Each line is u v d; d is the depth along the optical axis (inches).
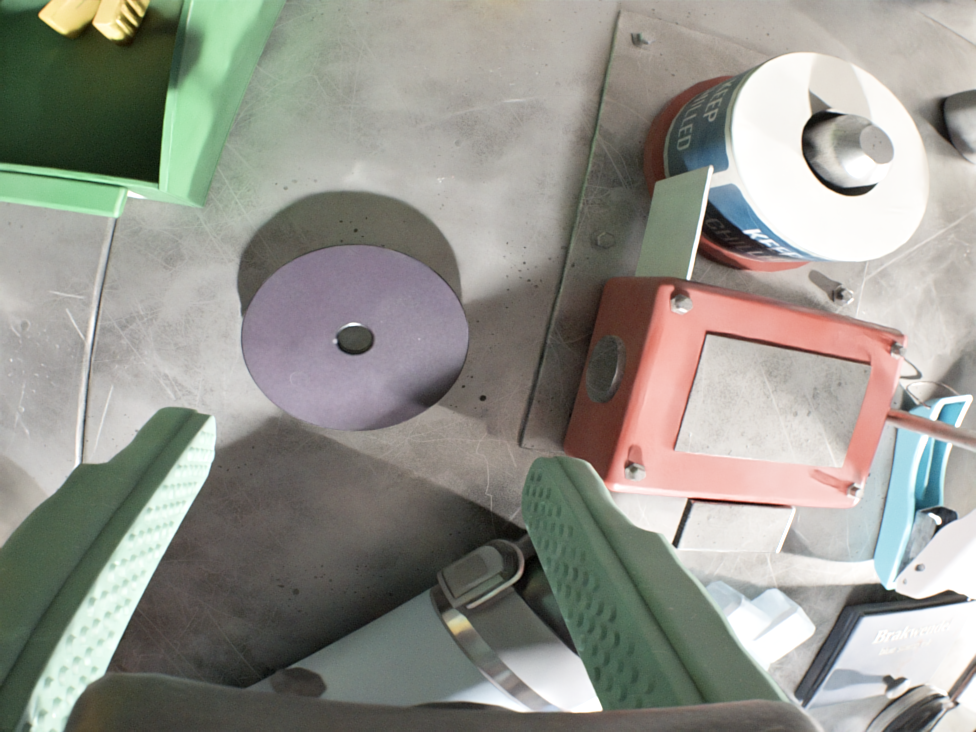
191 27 5.84
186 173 7.94
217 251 9.60
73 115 8.69
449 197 9.94
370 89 9.47
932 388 11.88
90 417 9.73
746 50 9.98
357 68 9.38
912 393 11.27
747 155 7.76
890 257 11.21
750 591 12.02
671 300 8.19
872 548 12.36
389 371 9.73
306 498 10.44
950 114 10.55
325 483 10.44
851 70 7.76
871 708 13.72
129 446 4.17
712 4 9.90
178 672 10.68
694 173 8.51
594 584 3.72
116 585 2.95
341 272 9.39
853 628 11.97
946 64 10.76
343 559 10.71
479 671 8.18
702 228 9.80
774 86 7.65
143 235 9.38
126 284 9.47
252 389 10.03
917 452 11.23
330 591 10.78
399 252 9.46
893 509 11.83
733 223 8.86
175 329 9.71
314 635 10.89
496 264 10.22
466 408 10.54
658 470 8.62
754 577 11.96
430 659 8.41
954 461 12.35
